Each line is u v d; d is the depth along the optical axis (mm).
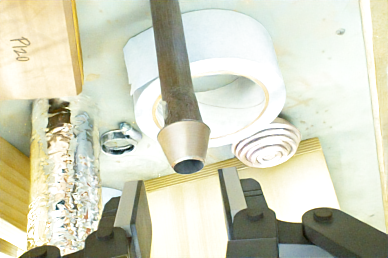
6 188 441
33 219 359
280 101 384
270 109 392
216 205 519
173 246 511
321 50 413
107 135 467
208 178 537
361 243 128
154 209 537
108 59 391
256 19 375
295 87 451
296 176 510
